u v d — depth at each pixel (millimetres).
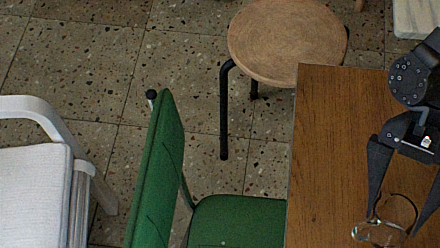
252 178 2021
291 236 1092
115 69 2259
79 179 1642
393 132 911
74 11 2410
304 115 1229
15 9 2414
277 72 1670
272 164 2050
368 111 1235
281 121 2141
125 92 2204
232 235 1415
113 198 1932
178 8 2420
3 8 2416
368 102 1247
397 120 909
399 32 1362
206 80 2234
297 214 1114
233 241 1407
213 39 2337
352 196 1134
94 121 2137
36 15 2398
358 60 2286
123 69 2259
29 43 2322
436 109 866
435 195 925
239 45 1719
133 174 2027
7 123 2131
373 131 1210
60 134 1624
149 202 1059
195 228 1433
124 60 2281
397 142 913
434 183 920
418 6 1394
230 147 2084
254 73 1669
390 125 912
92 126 2126
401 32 1360
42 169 1581
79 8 2418
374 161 945
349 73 1286
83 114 2153
